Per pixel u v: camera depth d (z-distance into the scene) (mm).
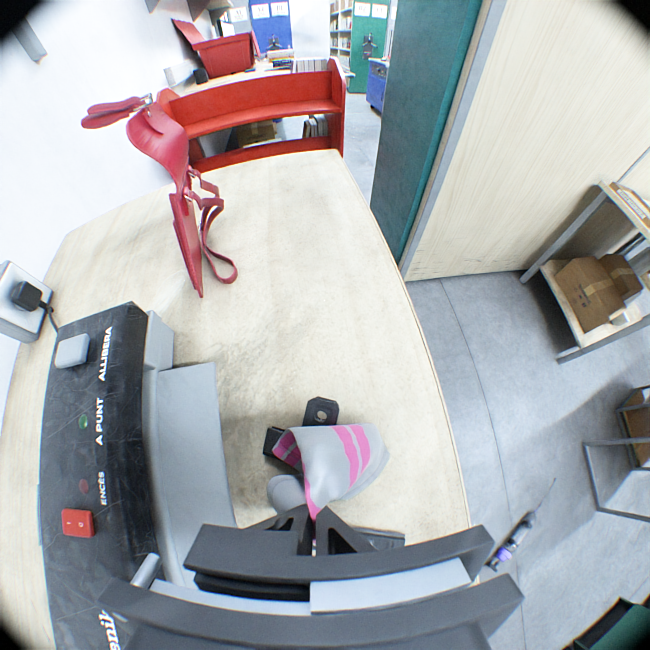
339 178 317
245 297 232
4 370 181
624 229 941
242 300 231
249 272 245
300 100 755
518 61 271
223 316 224
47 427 100
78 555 68
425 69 420
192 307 229
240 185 316
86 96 279
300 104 735
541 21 174
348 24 2059
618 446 831
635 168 481
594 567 547
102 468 95
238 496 160
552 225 913
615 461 796
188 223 167
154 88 566
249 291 235
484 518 791
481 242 1022
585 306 901
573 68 242
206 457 141
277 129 1839
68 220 325
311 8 2289
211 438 146
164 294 236
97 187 404
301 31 2726
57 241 301
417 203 810
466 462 914
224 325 220
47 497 80
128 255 266
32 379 187
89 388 115
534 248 1114
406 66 483
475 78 334
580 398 992
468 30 246
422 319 1205
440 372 1092
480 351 1132
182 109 643
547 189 682
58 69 179
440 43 319
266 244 261
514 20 190
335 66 590
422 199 780
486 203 776
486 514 798
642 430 791
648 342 1136
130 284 244
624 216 809
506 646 450
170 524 121
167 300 233
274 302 230
